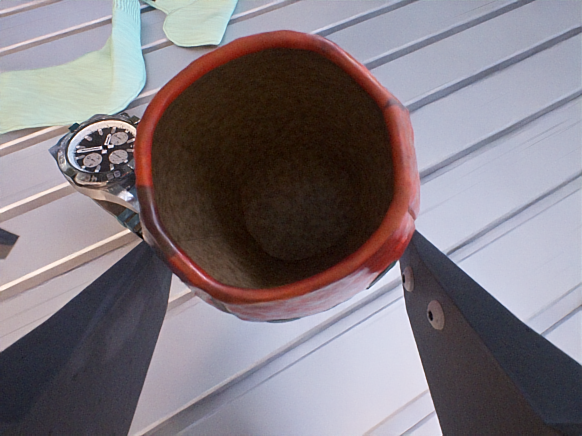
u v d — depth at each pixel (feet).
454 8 1.243
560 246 0.823
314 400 0.674
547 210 0.867
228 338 0.726
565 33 1.194
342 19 1.214
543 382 0.213
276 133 0.422
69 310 0.258
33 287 0.818
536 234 0.837
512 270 0.795
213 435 0.647
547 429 0.191
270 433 0.649
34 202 0.893
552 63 1.112
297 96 0.374
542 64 1.110
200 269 0.238
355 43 1.156
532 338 0.240
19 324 0.739
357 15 1.227
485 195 0.887
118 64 1.030
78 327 0.245
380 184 0.386
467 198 0.883
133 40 1.094
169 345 0.720
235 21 1.235
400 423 0.692
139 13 1.179
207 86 0.301
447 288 0.279
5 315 0.748
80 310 0.258
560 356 0.228
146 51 1.160
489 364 0.233
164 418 0.662
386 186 0.372
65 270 0.829
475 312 0.259
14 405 0.200
